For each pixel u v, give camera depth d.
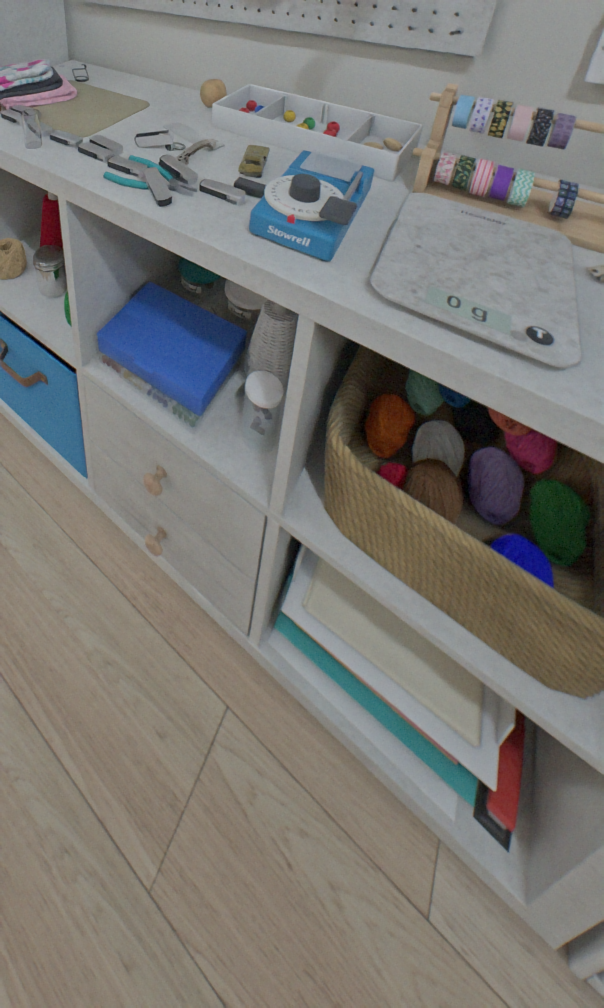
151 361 0.728
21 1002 0.527
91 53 1.133
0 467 1.031
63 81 0.907
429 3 0.648
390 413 0.667
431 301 0.415
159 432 0.720
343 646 0.654
